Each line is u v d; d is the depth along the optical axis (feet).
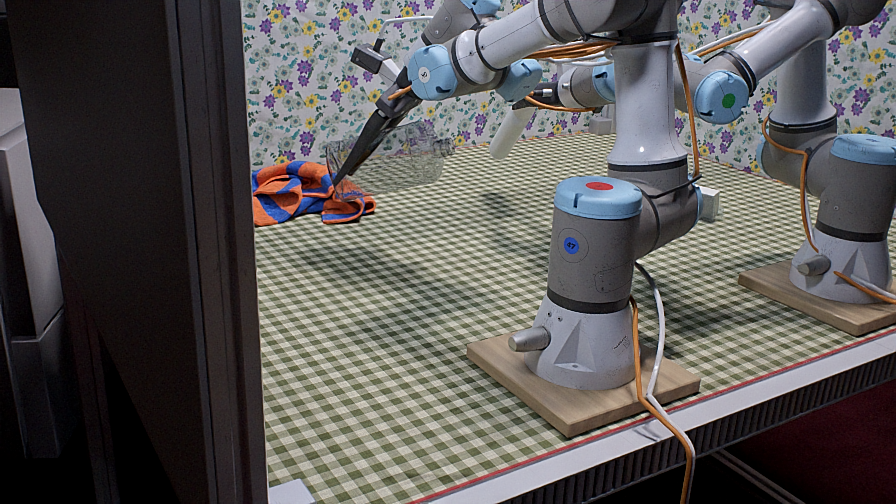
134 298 2.438
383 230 4.447
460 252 4.188
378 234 4.388
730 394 3.011
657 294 2.990
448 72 3.071
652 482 7.120
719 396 3.002
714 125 5.950
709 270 4.076
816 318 3.592
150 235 2.072
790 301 3.691
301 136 5.437
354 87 5.517
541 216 4.748
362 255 4.107
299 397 2.876
